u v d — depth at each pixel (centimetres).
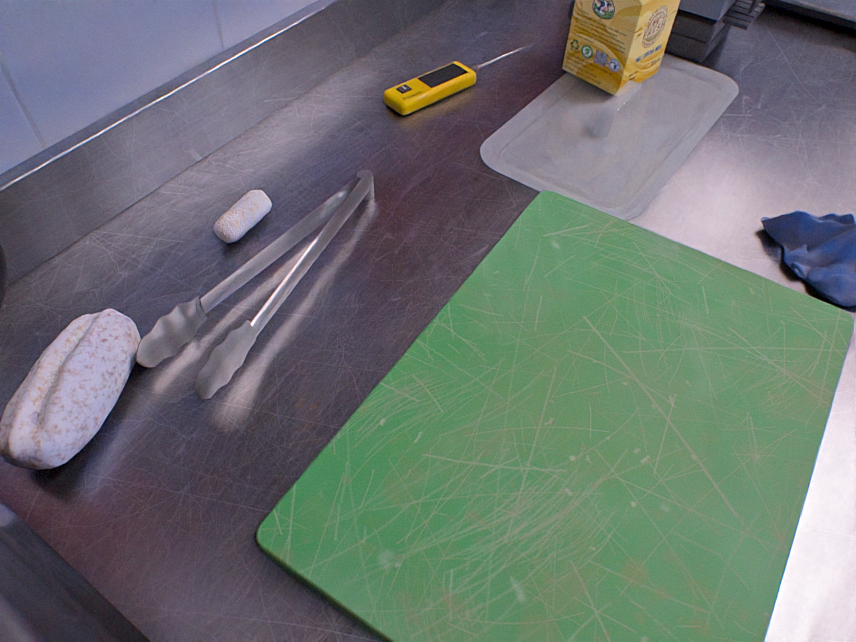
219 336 50.0
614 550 38.5
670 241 55.7
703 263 54.1
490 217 59.4
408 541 38.6
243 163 63.8
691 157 66.0
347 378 47.8
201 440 44.2
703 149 66.9
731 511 40.2
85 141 52.6
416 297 53.0
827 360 47.9
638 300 51.3
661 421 44.2
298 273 51.3
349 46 74.7
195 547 39.5
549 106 71.4
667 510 40.1
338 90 72.6
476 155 65.4
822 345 48.8
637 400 45.3
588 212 57.9
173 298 52.4
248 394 46.7
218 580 38.3
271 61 65.6
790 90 74.8
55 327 50.2
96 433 44.4
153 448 43.8
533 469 41.7
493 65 76.8
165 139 59.1
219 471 42.8
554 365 47.1
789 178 64.2
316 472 41.3
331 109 70.1
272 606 37.5
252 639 36.3
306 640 36.3
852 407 47.0
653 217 59.9
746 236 58.6
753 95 73.9
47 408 40.4
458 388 45.6
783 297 51.8
